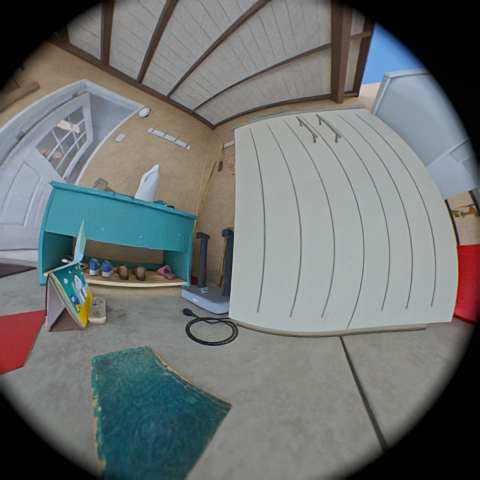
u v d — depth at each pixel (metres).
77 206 0.154
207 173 1.256
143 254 0.800
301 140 0.191
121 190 0.598
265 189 0.280
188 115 0.954
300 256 0.211
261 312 0.245
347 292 0.109
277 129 0.243
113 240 0.353
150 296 0.466
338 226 0.152
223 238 0.986
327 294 0.149
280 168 0.252
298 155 0.210
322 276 0.169
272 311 0.228
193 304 0.489
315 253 0.189
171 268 0.831
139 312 0.284
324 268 0.169
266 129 0.275
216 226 1.050
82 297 0.097
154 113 0.523
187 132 1.034
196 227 0.977
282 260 0.238
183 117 0.897
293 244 0.226
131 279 0.476
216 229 1.046
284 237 0.241
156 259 0.894
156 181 0.575
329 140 0.117
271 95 0.436
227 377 0.092
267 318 0.231
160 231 0.566
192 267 1.191
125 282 0.399
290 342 0.176
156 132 0.676
